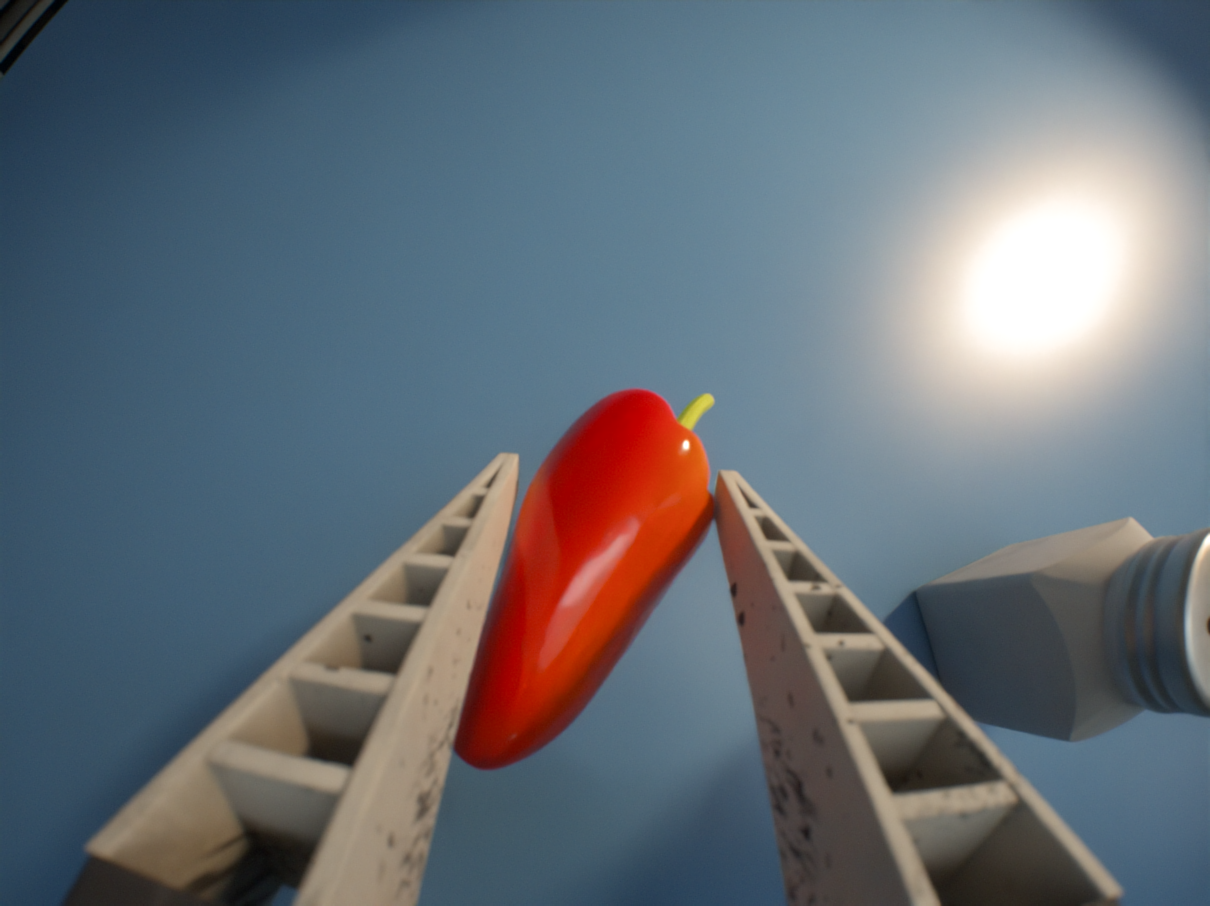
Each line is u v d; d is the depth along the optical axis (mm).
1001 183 213
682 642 166
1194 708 73
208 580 166
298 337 187
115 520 170
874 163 211
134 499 172
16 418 178
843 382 186
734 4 236
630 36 227
